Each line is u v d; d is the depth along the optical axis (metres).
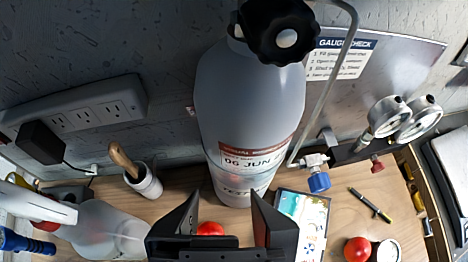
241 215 0.401
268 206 0.158
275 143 0.187
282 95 0.151
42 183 0.430
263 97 0.149
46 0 0.126
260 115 0.155
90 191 0.405
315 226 0.354
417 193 0.618
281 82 0.149
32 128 0.196
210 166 0.287
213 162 0.250
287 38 0.092
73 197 0.395
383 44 0.229
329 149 0.351
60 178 0.438
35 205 0.121
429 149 0.382
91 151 0.356
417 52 0.242
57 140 0.239
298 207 0.376
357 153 0.339
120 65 0.216
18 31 0.136
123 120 0.246
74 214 0.149
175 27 0.192
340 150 0.343
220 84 0.154
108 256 0.226
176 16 0.181
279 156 0.226
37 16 0.134
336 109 0.354
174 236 0.119
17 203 0.108
